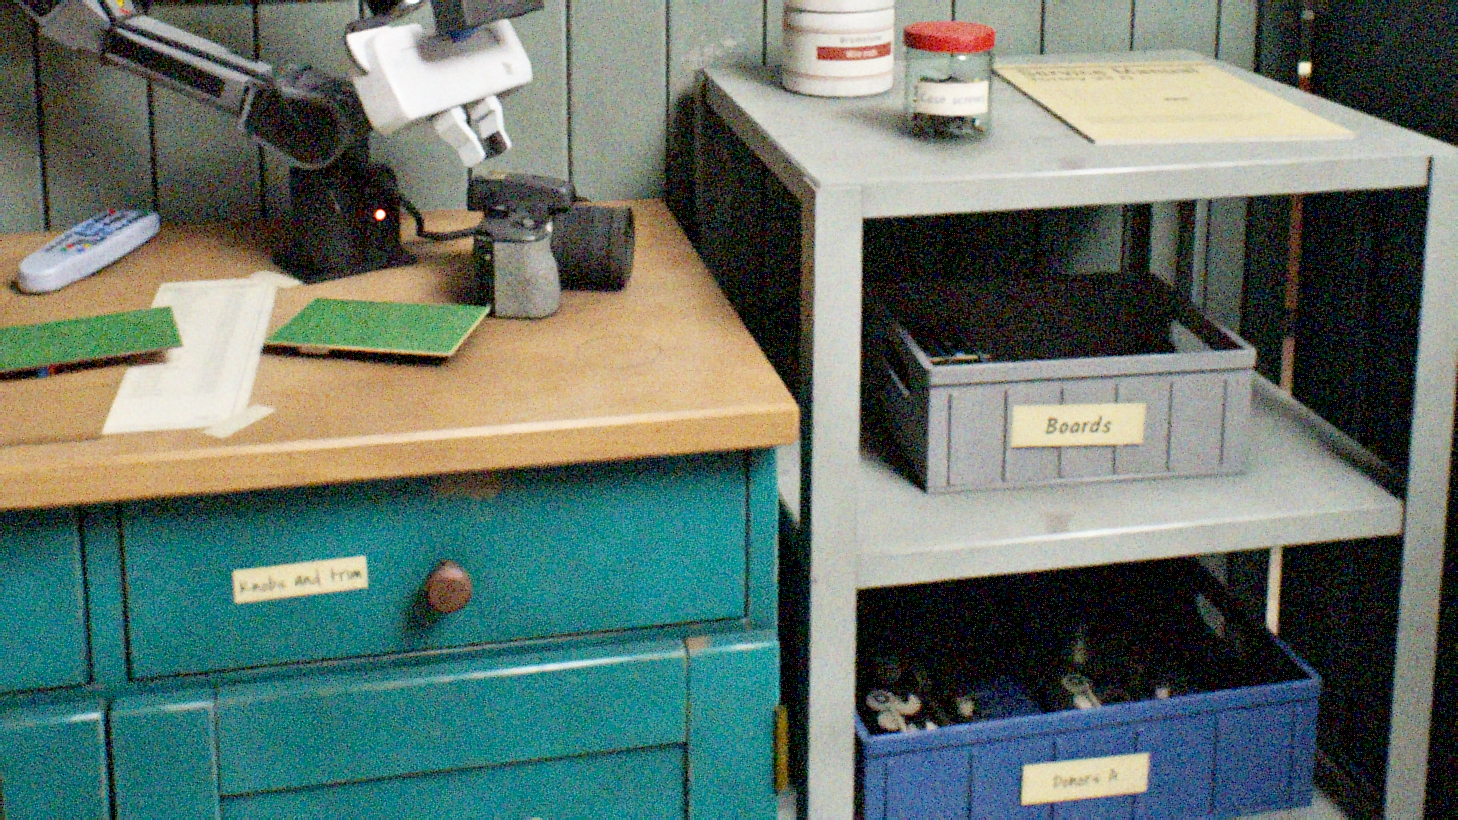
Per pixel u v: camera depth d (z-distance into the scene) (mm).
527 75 1365
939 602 1591
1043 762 1295
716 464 1092
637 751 1101
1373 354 1591
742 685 1101
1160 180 1174
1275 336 1721
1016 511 1243
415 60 1244
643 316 1229
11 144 1464
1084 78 1466
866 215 1136
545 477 1071
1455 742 1476
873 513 1240
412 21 1514
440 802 1080
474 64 1305
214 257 1375
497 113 1311
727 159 1561
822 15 1396
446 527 1063
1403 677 1275
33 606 1021
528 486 1070
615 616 1095
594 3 1543
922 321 1459
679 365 1131
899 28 1603
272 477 1005
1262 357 1722
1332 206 1636
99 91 1472
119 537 1030
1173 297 1425
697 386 1093
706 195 1563
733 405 1062
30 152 1469
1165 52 1612
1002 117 1330
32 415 1038
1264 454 1341
